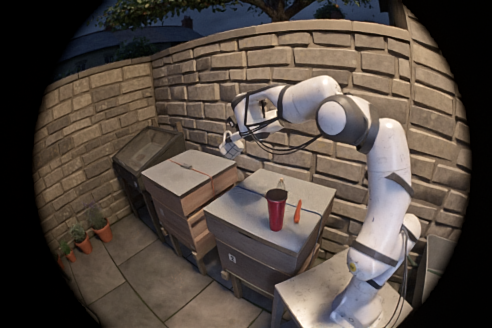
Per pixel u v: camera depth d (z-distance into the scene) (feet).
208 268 5.264
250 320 3.788
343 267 2.351
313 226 2.748
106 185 6.358
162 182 4.023
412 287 3.540
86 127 5.269
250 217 3.012
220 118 5.618
